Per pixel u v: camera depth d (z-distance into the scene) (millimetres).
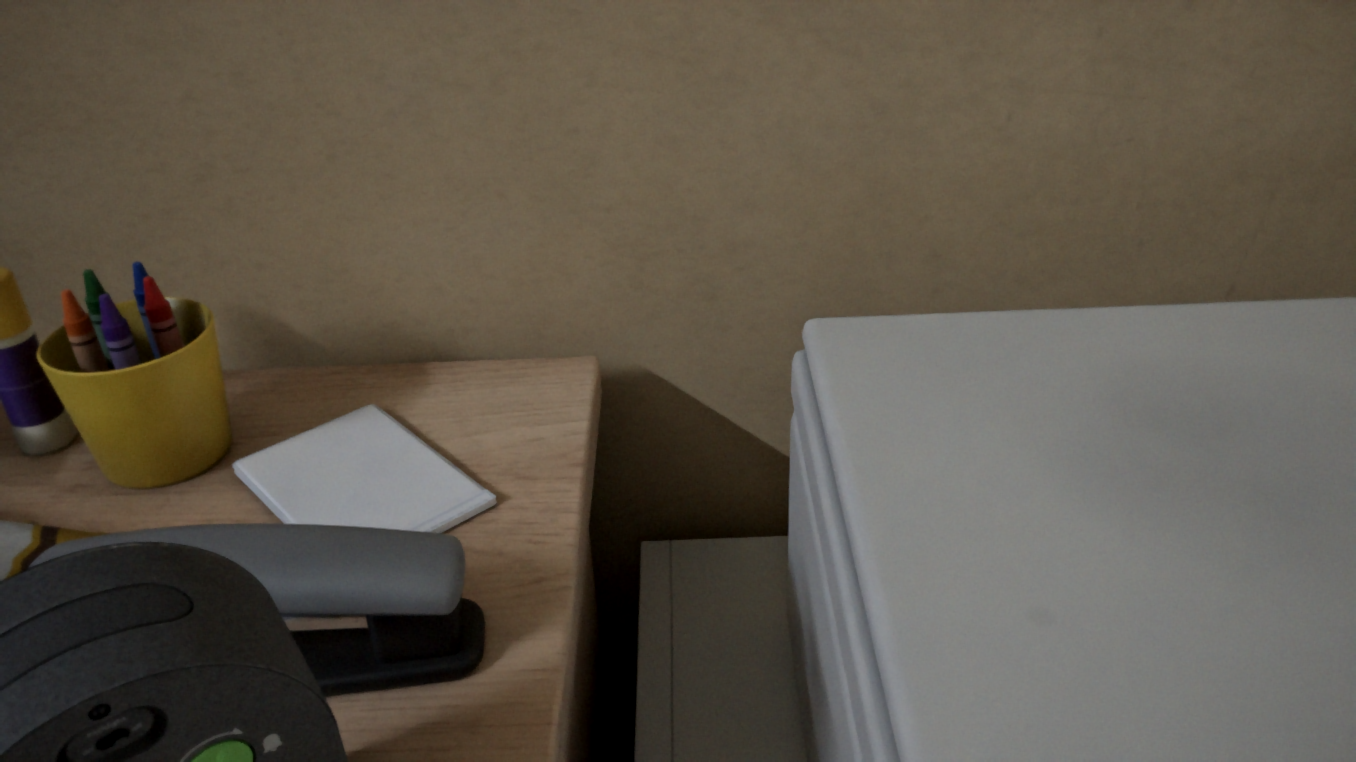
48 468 498
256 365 595
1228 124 531
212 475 489
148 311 460
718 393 609
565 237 558
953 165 540
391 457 485
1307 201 553
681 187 544
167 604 255
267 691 257
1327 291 580
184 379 462
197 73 512
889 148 535
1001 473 368
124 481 478
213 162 535
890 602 315
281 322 582
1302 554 326
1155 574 321
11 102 518
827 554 380
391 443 495
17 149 530
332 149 532
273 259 562
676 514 653
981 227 558
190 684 242
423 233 556
